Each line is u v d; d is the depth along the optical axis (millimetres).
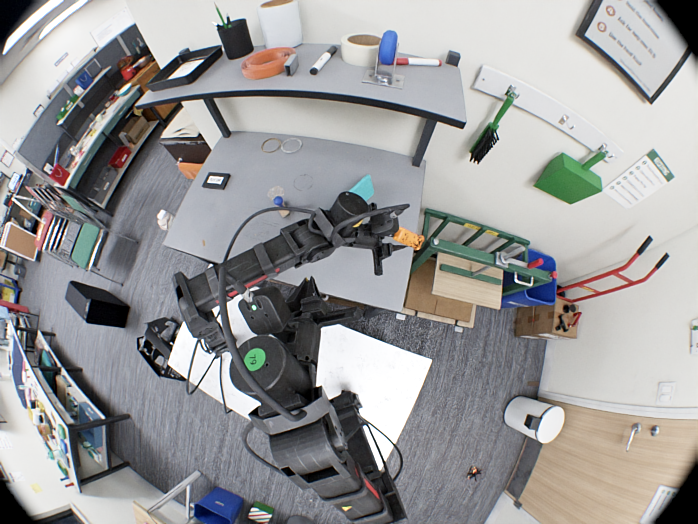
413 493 1149
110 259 1710
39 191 844
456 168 841
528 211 902
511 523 731
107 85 1346
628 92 204
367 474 308
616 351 738
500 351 1456
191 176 1312
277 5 318
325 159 854
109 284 1633
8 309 831
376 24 403
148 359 1057
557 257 1153
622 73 169
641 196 432
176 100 418
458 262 1125
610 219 654
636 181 405
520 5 213
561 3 143
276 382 180
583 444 662
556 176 584
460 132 671
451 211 1134
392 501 245
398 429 610
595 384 814
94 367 1376
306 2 361
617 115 290
